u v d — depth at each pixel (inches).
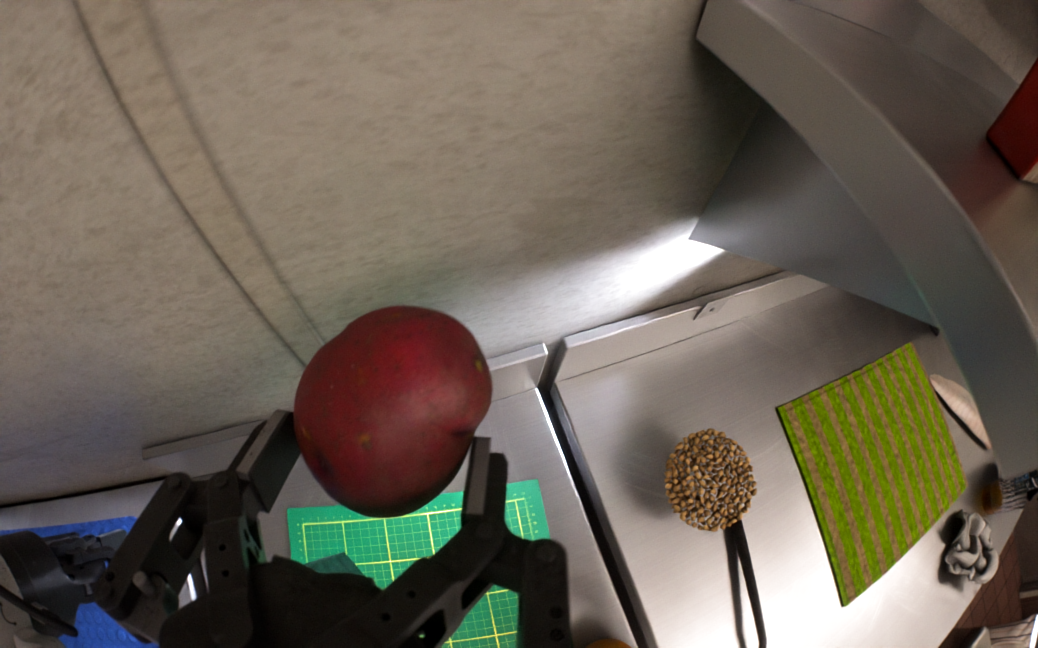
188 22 3.95
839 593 16.09
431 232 10.10
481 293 13.23
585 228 12.07
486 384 5.65
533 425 20.20
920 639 13.84
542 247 12.20
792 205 9.36
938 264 3.87
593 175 10.21
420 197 9.00
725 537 17.90
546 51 6.80
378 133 7.20
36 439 9.96
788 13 5.63
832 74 4.56
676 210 12.74
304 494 17.62
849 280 8.21
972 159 4.29
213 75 4.87
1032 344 2.56
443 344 5.36
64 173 4.48
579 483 21.34
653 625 15.83
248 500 4.82
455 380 5.25
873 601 15.65
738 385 21.87
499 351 17.46
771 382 22.08
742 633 15.47
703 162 11.00
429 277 11.62
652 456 19.78
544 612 3.74
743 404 21.34
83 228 5.56
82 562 6.35
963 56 8.15
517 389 20.38
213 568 3.34
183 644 2.63
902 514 18.00
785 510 18.54
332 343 5.66
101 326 7.79
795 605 16.01
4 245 4.45
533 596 3.91
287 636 3.11
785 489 19.10
